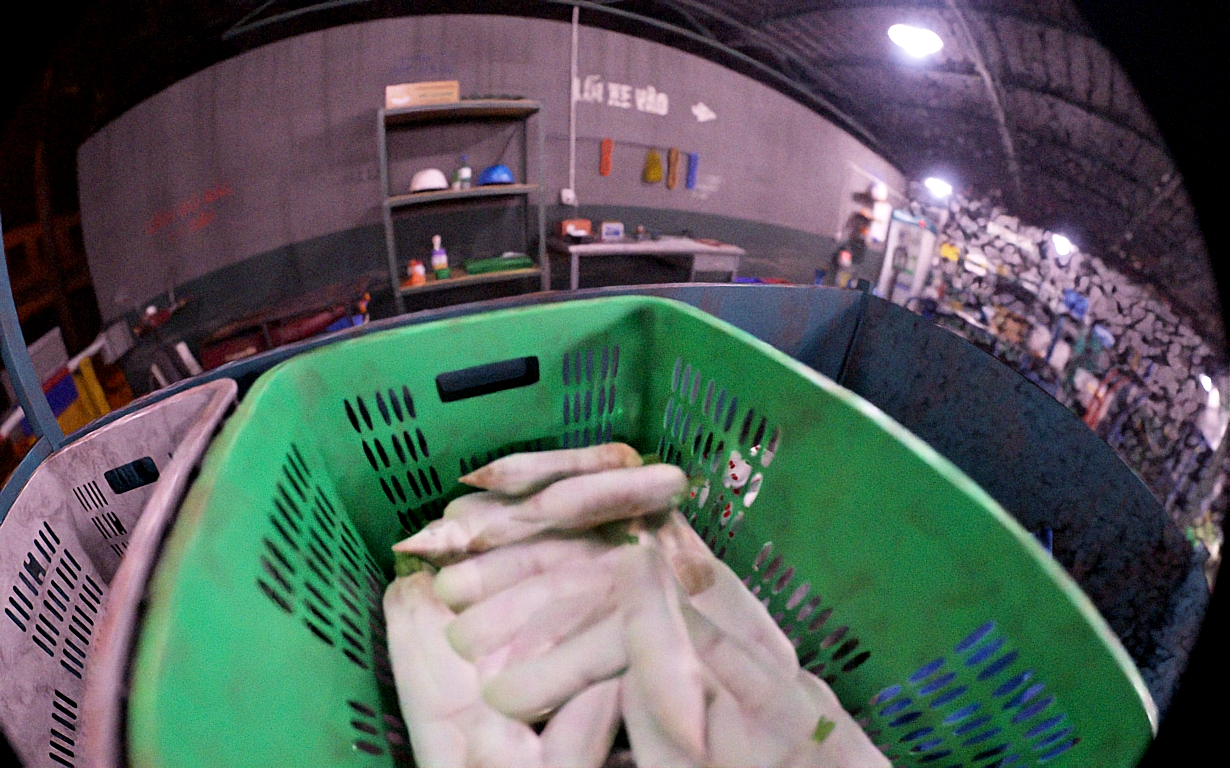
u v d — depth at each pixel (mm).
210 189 1209
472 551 347
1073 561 259
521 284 2622
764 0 1266
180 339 1566
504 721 203
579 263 2711
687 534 345
